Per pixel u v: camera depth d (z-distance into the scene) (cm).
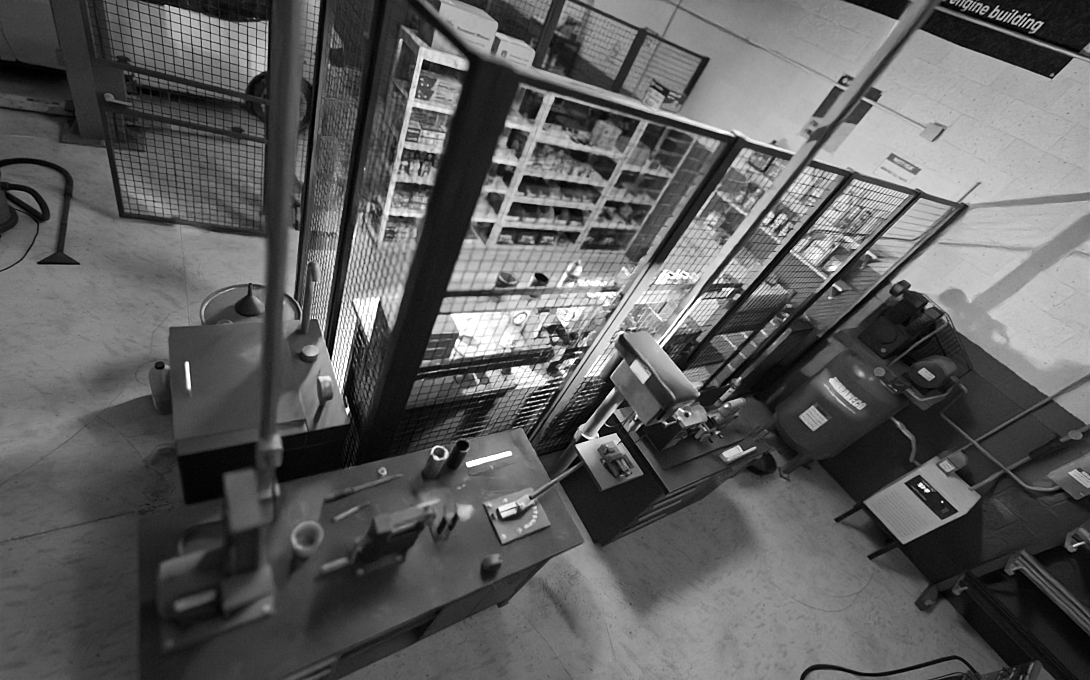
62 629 188.7
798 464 421.3
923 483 358.9
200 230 379.1
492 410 274.3
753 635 301.8
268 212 99.0
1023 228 340.4
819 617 331.3
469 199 138.9
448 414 254.0
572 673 246.4
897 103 393.8
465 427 274.2
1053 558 340.9
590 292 225.9
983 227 357.3
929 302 386.8
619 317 234.2
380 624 154.9
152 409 263.8
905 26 148.7
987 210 354.8
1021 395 347.8
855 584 366.8
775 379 489.1
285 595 150.9
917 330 358.2
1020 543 354.2
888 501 378.5
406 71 756.0
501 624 250.8
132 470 238.4
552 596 271.7
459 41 120.2
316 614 150.3
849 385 374.2
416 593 165.6
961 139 363.5
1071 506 331.9
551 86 125.4
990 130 350.3
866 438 431.0
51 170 365.8
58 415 243.9
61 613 191.9
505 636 247.3
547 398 270.9
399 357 177.5
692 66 544.6
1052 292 331.4
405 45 735.1
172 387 181.6
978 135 355.7
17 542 202.5
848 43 418.7
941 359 346.5
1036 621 350.5
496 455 220.4
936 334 384.8
